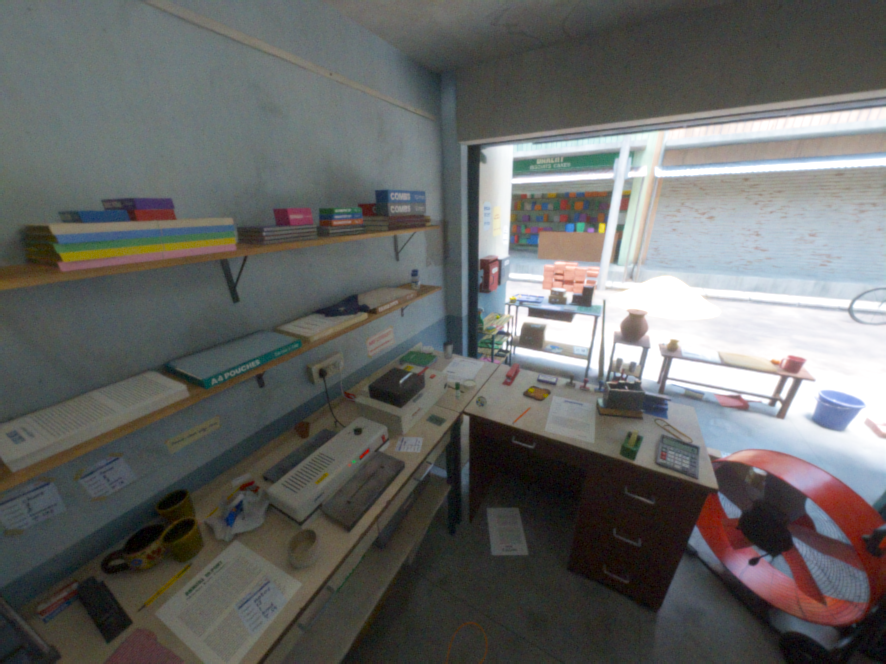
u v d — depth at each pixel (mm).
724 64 1347
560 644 1394
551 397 1656
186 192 942
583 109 1631
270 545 957
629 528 1376
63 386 789
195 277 998
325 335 1208
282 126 1158
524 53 1667
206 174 978
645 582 1438
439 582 1633
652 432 1390
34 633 647
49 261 621
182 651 731
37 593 809
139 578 878
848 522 1173
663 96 1471
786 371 2684
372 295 1598
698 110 1433
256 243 1003
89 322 810
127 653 725
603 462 1322
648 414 1507
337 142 1378
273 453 1317
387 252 1793
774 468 1364
